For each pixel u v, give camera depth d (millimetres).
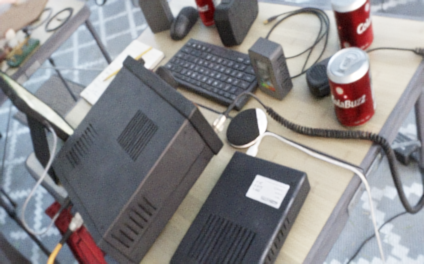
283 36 977
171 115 729
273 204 660
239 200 692
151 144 722
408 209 815
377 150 705
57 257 1942
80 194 764
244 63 955
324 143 747
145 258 757
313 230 656
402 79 762
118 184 720
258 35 1020
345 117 729
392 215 1418
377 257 1357
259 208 666
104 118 837
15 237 2147
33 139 1053
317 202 682
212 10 1097
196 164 745
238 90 900
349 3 790
